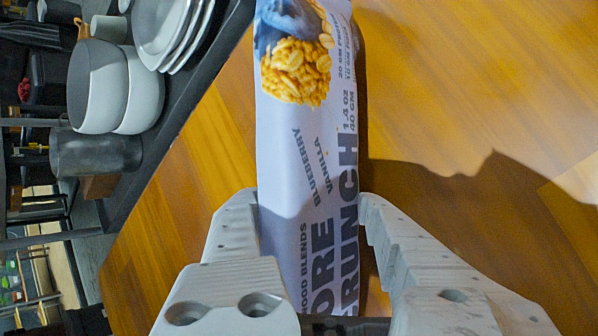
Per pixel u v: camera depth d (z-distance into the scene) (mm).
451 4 110
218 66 512
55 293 3938
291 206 96
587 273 87
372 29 131
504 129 102
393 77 127
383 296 135
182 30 465
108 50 514
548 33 90
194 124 220
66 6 2593
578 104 87
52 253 4127
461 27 108
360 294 143
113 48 527
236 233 85
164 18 530
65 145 577
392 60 127
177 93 590
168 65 502
